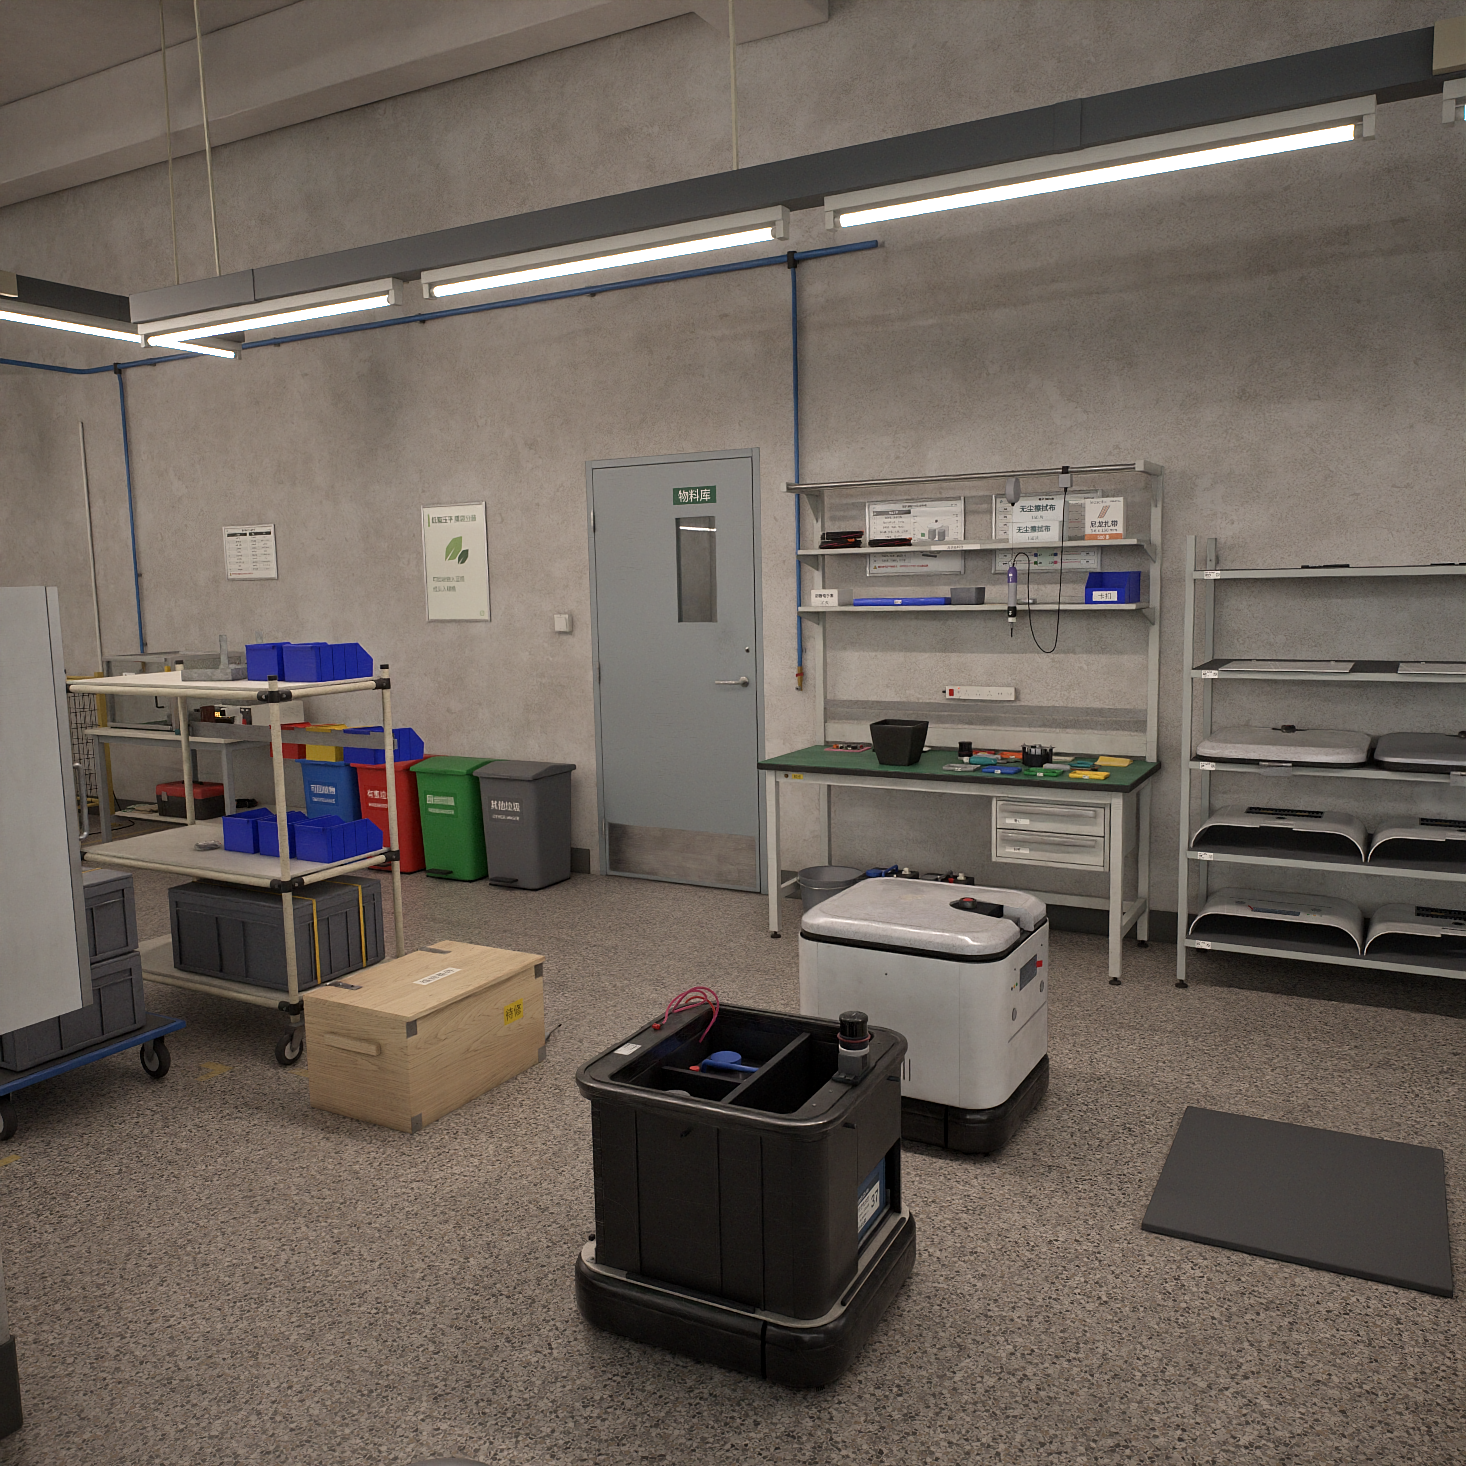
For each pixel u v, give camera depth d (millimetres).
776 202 3158
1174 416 4762
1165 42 4625
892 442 5329
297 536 7153
